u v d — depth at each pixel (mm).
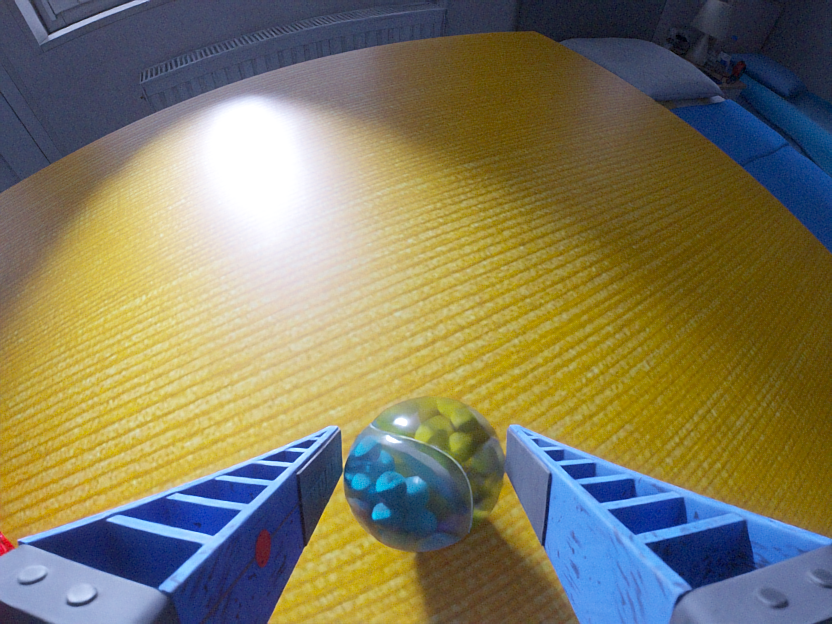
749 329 232
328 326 225
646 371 214
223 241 259
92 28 543
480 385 209
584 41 1071
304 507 100
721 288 251
